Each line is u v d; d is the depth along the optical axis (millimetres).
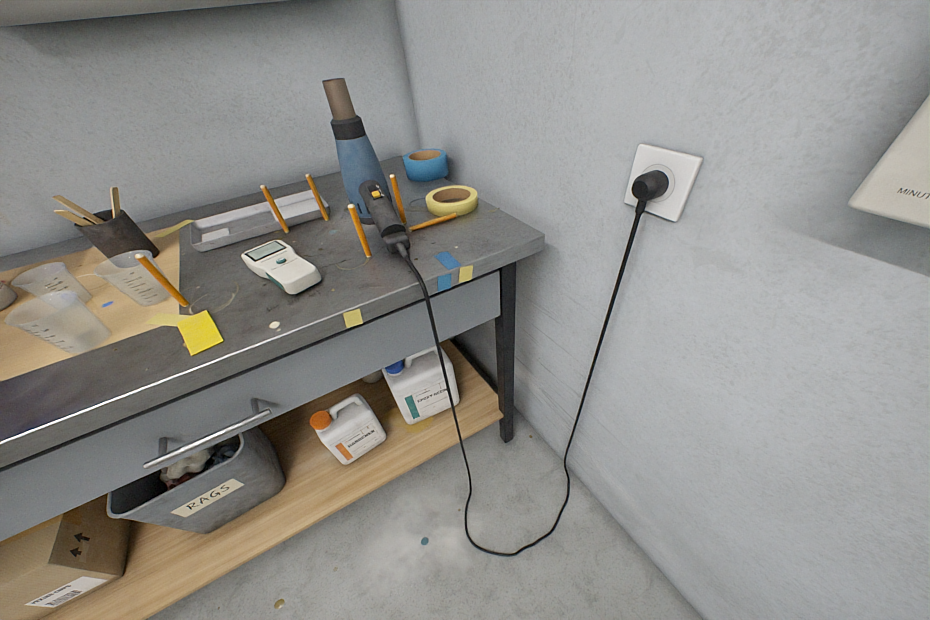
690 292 482
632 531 968
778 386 436
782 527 529
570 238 641
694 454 620
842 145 296
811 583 530
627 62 415
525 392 1183
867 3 254
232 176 830
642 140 442
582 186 560
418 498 1124
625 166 479
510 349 855
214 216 730
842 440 401
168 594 812
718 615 790
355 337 583
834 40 274
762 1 298
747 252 397
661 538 851
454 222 660
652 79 400
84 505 835
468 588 940
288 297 524
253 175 850
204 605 961
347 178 624
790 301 383
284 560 1025
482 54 619
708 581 762
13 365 461
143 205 781
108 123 679
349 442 941
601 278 619
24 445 384
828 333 366
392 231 583
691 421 590
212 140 772
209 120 750
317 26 744
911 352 318
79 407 398
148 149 730
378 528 1068
